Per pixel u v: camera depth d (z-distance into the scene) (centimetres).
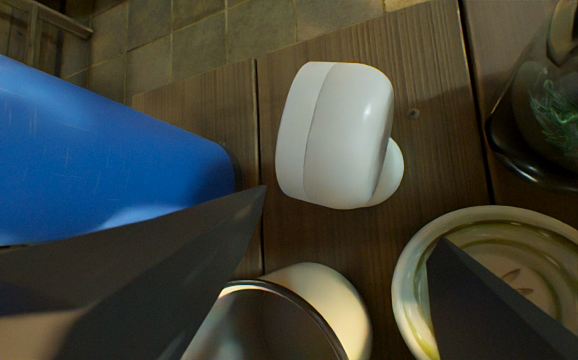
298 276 14.2
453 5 17.2
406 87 17.7
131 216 13.5
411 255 14.5
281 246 19.9
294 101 9.5
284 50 21.7
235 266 7.2
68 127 10.3
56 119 10.0
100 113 11.8
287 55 21.6
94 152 11.0
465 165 15.9
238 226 6.3
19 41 164.6
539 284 13.4
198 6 139.2
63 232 11.5
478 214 13.5
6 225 9.5
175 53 141.8
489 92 15.8
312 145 9.1
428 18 17.7
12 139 8.7
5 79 9.0
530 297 13.5
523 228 13.3
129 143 12.6
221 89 23.7
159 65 145.6
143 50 152.4
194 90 25.0
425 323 14.8
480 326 5.5
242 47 125.0
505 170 15.1
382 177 16.2
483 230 14.2
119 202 12.5
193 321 5.7
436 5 17.6
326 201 10.1
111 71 161.5
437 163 16.5
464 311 6.0
